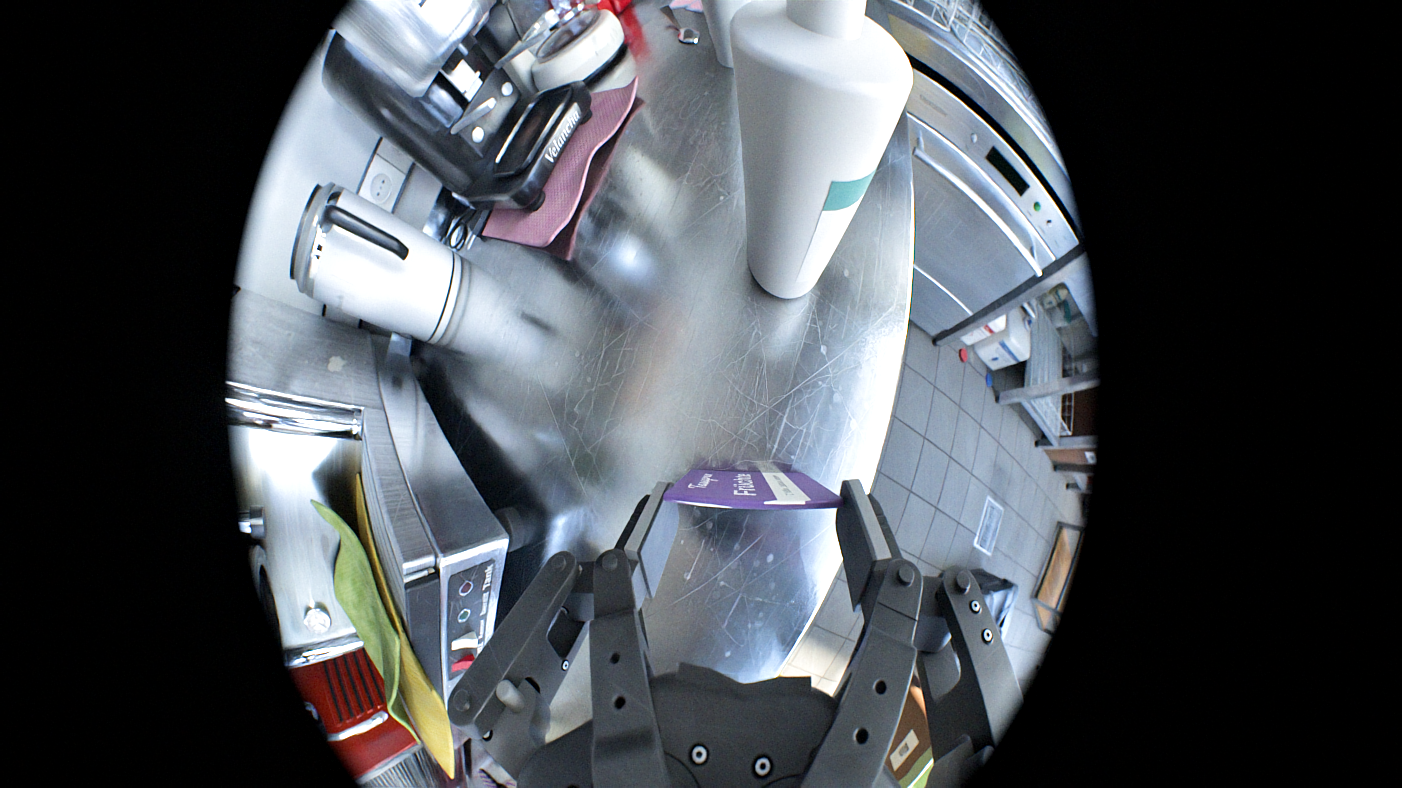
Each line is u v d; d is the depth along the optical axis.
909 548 0.695
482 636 0.144
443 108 0.145
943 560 0.609
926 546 0.661
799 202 0.076
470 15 0.070
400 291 0.194
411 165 0.227
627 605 0.059
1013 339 0.392
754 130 0.066
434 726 0.072
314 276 0.087
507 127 0.225
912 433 0.758
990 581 0.357
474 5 0.067
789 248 0.103
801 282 0.128
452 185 0.225
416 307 0.222
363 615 0.096
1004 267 0.252
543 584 0.066
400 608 0.086
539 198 0.226
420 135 0.145
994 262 0.278
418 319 0.231
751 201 0.101
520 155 0.200
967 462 0.622
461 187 0.233
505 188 0.201
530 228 0.232
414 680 0.070
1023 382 0.470
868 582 0.051
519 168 0.188
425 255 0.218
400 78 0.069
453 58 0.097
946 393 0.704
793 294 0.143
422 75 0.078
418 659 0.079
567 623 0.072
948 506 0.641
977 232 0.284
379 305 0.175
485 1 0.072
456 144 0.177
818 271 0.119
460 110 0.161
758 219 0.105
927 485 0.702
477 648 0.139
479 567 0.132
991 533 0.495
